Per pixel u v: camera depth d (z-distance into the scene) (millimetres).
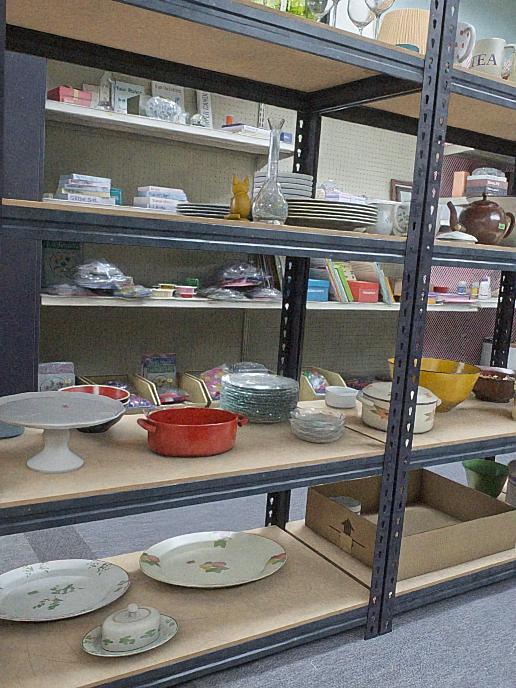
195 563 1664
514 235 1940
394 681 1427
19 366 2430
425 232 1464
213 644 1346
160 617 1393
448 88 1432
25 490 1120
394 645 1561
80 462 1256
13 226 1007
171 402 2985
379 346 4092
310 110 1781
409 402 1523
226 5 1131
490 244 1711
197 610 1468
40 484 1152
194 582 1570
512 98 1552
